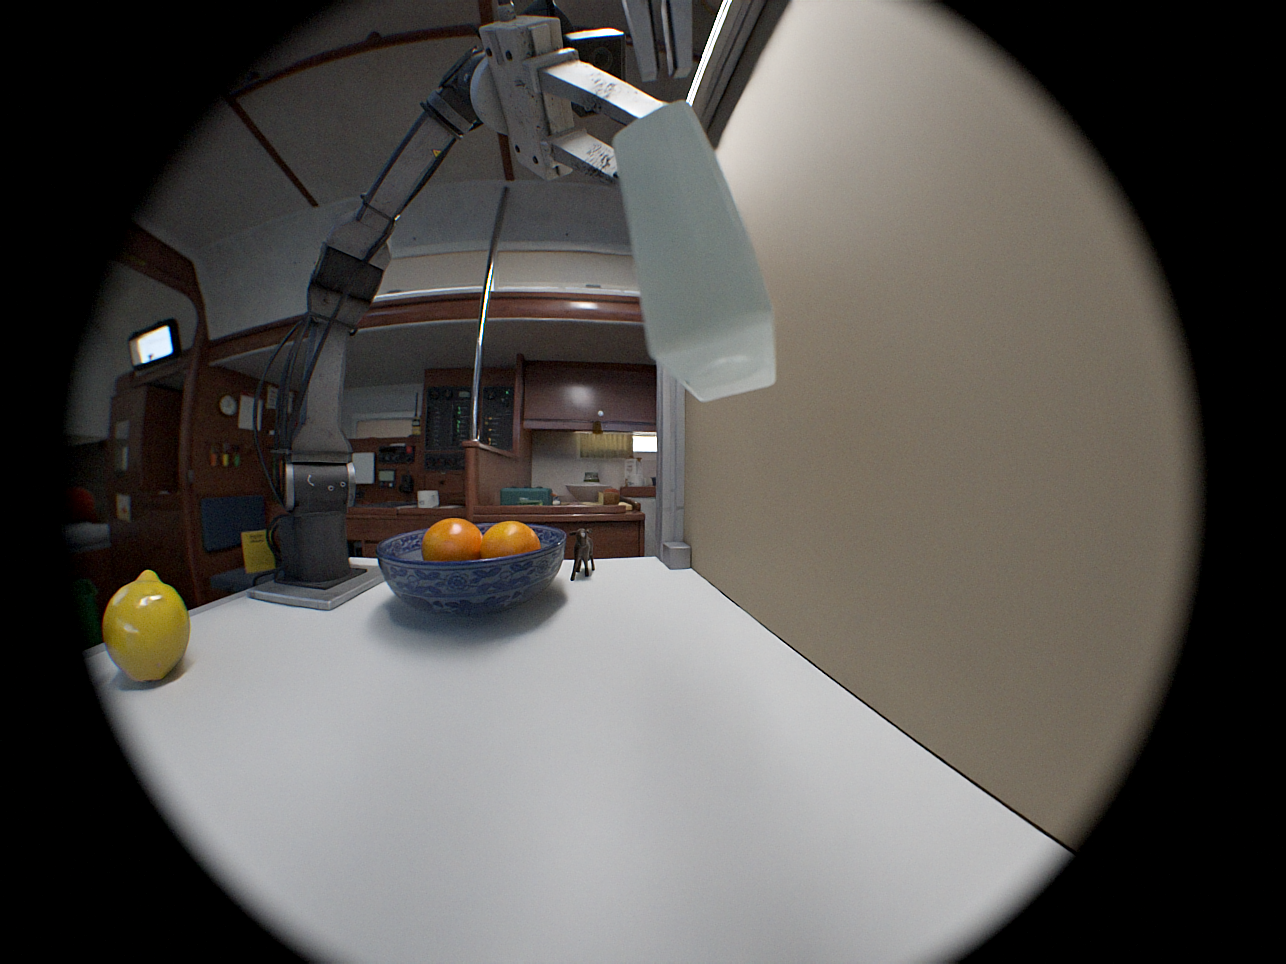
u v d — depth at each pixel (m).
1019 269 0.054
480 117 0.130
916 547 0.117
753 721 0.135
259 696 0.091
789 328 0.210
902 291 0.112
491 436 1.434
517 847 0.066
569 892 0.052
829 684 0.156
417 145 0.170
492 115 0.129
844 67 0.082
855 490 0.158
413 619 0.232
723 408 0.332
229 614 0.149
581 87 0.086
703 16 0.250
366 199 0.190
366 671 0.148
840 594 0.166
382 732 0.105
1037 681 0.051
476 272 0.902
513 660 0.192
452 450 1.394
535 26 0.065
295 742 0.077
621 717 0.144
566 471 1.726
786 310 0.211
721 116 0.249
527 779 0.099
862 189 0.116
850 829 0.064
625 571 0.416
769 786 0.093
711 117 0.270
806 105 0.127
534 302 0.966
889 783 0.078
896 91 0.064
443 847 0.059
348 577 0.275
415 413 1.412
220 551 0.775
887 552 0.134
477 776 0.095
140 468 0.514
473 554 0.300
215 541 0.734
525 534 0.318
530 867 0.060
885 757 0.092
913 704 0.103
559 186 0.770
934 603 0.104
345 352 0.278
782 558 0.228
